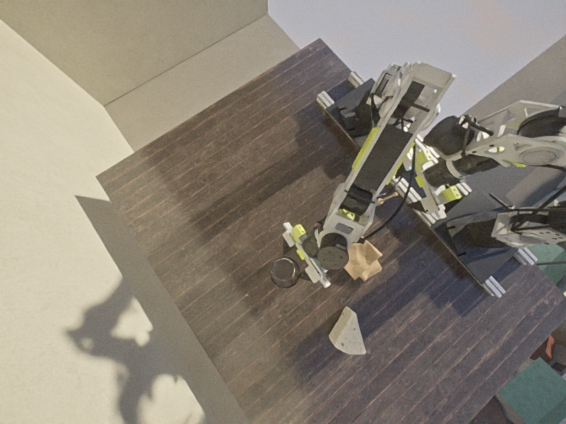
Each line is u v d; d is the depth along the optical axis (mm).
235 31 1905
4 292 369
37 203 550
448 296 637
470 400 584
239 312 614
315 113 750
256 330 606
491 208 657
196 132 724
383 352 602
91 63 1445
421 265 653
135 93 1756
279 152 717
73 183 735
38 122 786
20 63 959
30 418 302
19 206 499
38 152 679
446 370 597
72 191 702
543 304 639
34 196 555
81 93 1447
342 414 570
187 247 647
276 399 573
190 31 1667
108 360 450
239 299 621
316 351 599
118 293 593
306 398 575
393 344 607
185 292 622
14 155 585
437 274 649
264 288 629
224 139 722
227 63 1835
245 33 1903
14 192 512
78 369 392
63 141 853
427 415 574
